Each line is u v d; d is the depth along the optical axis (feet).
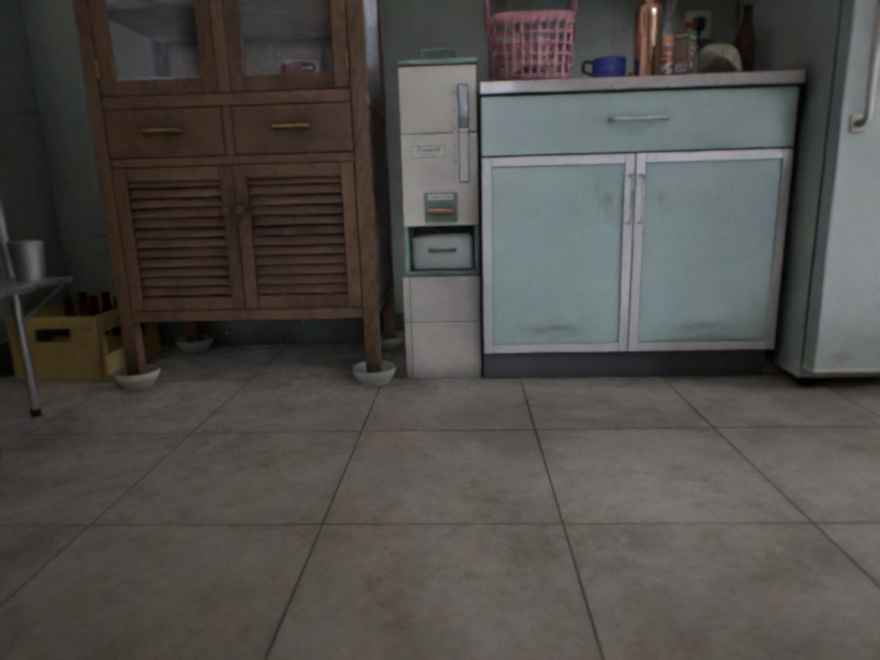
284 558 3.042
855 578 2.768
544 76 5.169
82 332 5.959
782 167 5.104
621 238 5.307
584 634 2.471
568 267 5.382
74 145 6.917
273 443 4.444
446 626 2.539
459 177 5.478
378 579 2.858
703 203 5.213
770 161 5.115
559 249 5.350
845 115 4.552
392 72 6.603
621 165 5.171
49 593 2.824
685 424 4.578
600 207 5.256
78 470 4.095
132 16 5.133
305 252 5.488
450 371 5.825
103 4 5.087
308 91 5.173
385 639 2.476
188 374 6.219
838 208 4.702
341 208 5.400
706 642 2.411
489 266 5.389
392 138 6.757
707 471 3.827
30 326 5.968
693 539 3.106
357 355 6.754
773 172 5.133
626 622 2.533
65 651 2.459
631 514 3.357
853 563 2.876
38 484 3.910
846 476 3.713
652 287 5.391
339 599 2.726
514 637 2.466
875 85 4.368
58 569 3.005
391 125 6.727
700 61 5.392
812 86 4.927
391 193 6.891
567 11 5.029
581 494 3.589
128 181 5.403
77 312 7.043
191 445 4.450
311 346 7.204
